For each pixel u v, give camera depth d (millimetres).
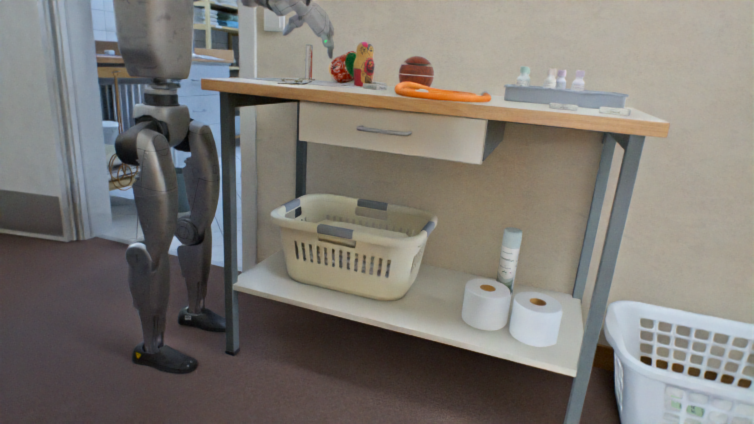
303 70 1704
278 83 1239
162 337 1442
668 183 1398
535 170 1517
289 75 1728
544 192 1525
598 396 1448
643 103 1369
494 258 1636
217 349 1540
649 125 929
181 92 3773
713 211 1377
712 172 1354
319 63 1677
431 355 1593
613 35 1352
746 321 1419
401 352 1597
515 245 1454
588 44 1379
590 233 1456
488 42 1470
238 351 1531
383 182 1707
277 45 1714
